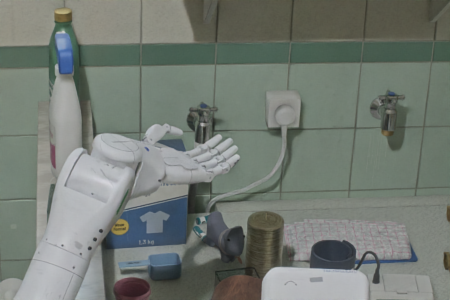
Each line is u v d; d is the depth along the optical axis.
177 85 2.550
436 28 2.559
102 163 1.807
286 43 2.535
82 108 2.504
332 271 1.478
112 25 2.472
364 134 2.654
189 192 2.636
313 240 2.524
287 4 2.496
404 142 2.675
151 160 1.894
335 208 2.679
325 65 2.569
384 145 2.673
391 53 2.573
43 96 2.526
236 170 2.658
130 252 2.491
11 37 2.458
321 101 2.606
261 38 2.524
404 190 2.732
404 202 2.712
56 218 1.778
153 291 2.368
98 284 1.935
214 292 2.189
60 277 1.752
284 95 2.562
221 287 2.177
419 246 2.547
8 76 2.496
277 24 2.513
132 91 2.544
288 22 2.514
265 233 2.314
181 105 2.572
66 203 1.776
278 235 2.327
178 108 2.574
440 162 2.709
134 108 2.562
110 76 2.523
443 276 2.447
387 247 2.491
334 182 2.700
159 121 2.583
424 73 2.604
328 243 2.301
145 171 1.890
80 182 1.787
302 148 2.652
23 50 2.474
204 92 2.564
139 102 2.558
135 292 2.326
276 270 1.477
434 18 2.513
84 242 1.772
